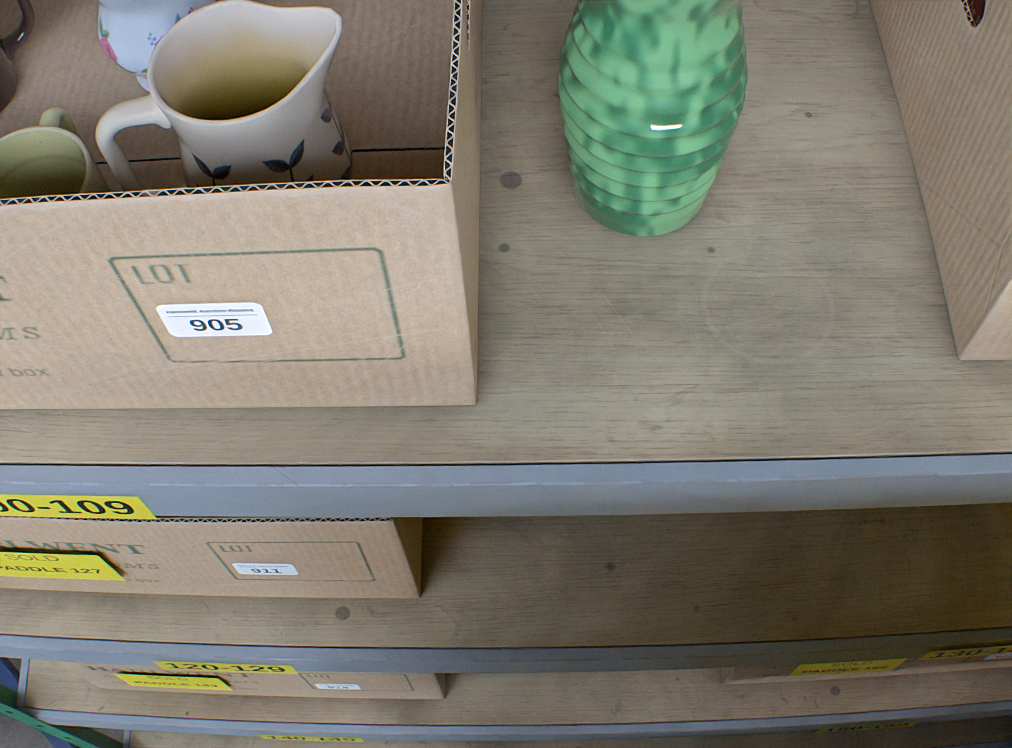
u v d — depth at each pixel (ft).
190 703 4.440
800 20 2.402
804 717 4.349
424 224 1.476
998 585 3.179
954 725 5.598
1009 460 1.900
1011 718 5.594
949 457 1.907
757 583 3.217
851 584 3.204
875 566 3.226
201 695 4.456
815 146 2.231
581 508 2.015
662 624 3.171
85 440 1.968
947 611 3.150
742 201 2.170
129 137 2.274
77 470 1.942
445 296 1.640
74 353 1.797
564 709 4.403
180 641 3.179
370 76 2.327
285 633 3.187
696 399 1.974
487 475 1.920
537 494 1.952
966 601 3.161
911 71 2.164
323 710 4.422
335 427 1.968
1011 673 4.381
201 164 1.823
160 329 1.724
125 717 4.414
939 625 3.132
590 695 4.426
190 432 1.970
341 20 1.756
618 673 4.465
